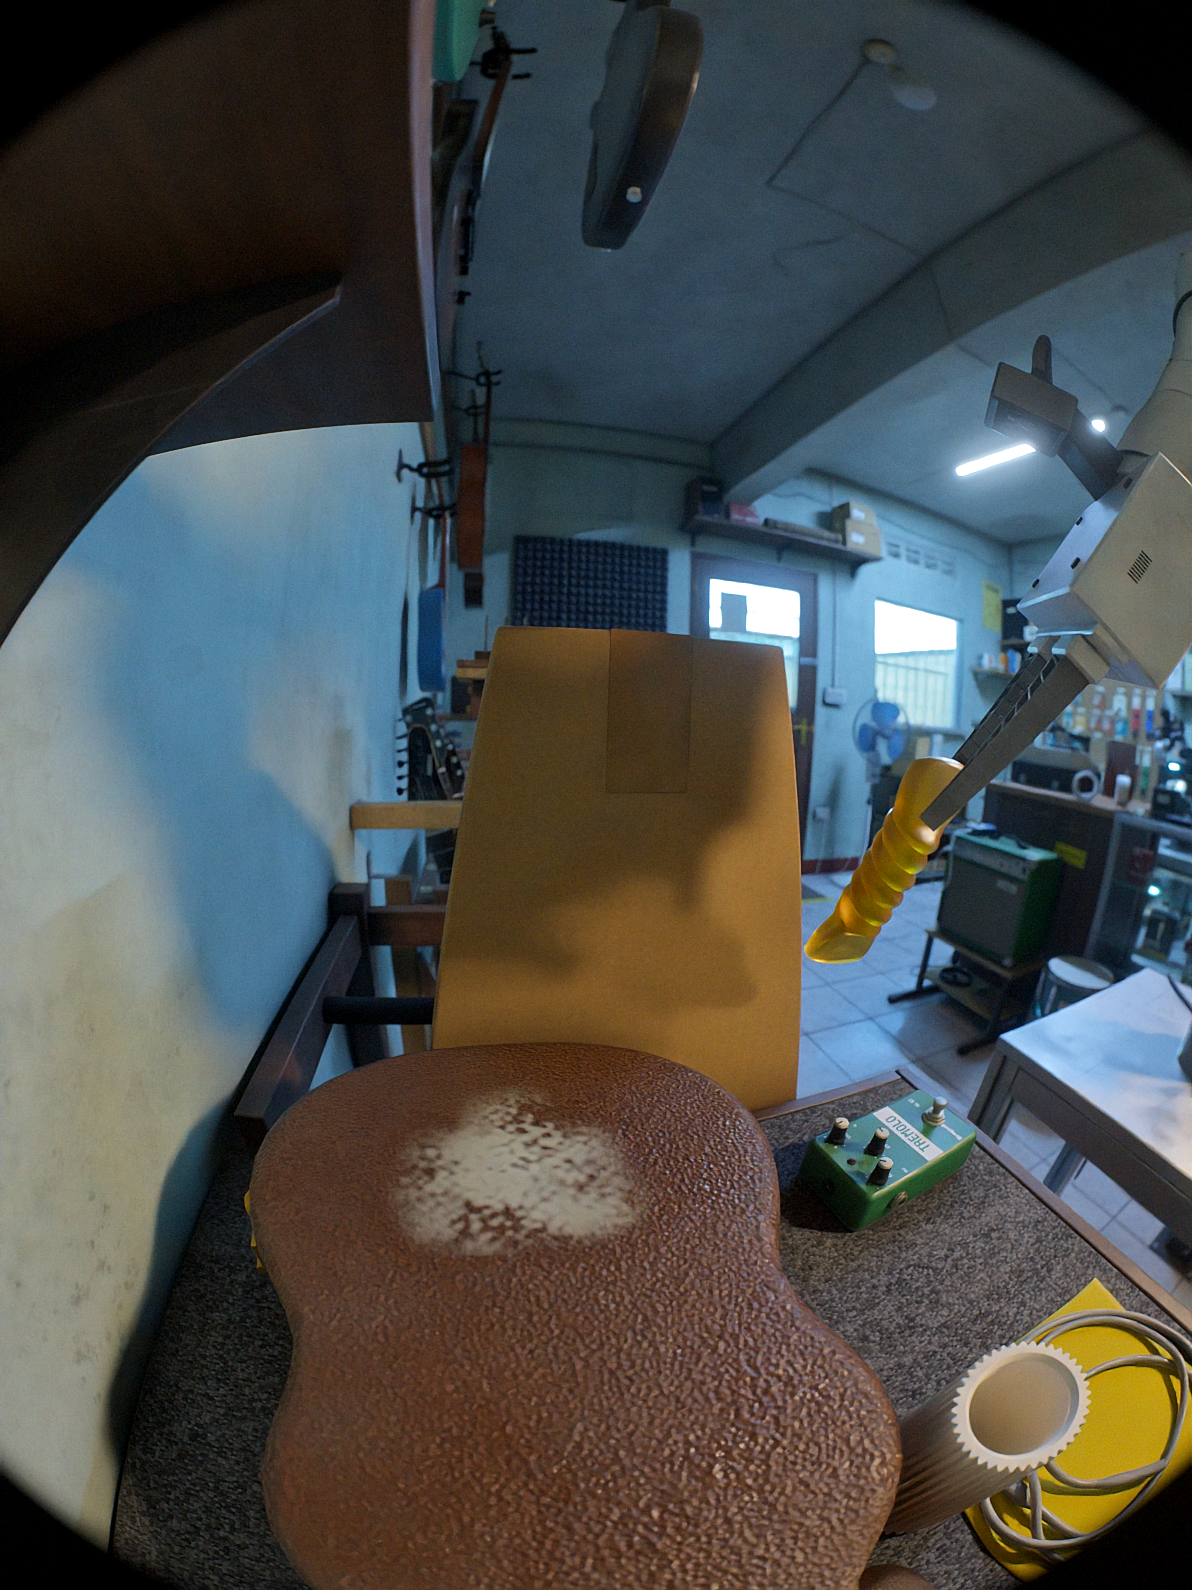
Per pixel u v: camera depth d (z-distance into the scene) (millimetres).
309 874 578
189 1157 233
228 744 365
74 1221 114
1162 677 126
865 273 1179
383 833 1097
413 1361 104
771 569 3200
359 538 753
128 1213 155
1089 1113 296
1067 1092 328
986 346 1017
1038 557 3294
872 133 510
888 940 2517
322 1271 133
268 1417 105
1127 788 1346
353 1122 217
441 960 305
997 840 1688
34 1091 122
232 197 51
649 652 295
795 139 626
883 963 2267
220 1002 325
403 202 72
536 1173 195
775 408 2201
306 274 91
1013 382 145
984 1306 159
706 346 1897
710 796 319
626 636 291
